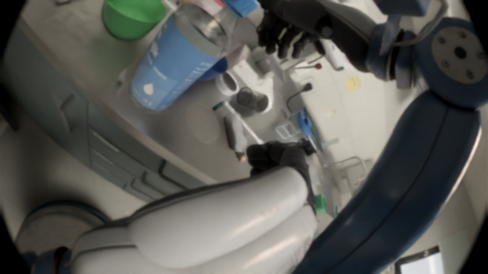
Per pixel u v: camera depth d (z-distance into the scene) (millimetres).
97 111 190
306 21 143
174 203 53
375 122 853
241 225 54
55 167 434
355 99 764
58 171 444
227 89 362
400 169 73
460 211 480
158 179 368
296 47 255
